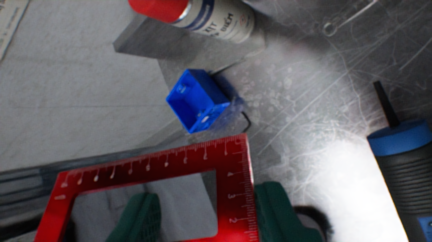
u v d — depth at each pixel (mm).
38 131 925
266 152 452
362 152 368
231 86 487
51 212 141
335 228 393
